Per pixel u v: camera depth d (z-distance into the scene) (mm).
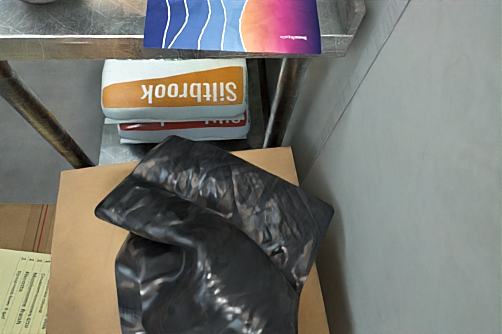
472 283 274
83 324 452
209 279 388
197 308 392
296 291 476
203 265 391
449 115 294
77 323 452
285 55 472
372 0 427
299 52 435
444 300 310
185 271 455
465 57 273
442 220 308
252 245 460
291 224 508
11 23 417
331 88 587
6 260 806
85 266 480
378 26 408
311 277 494
